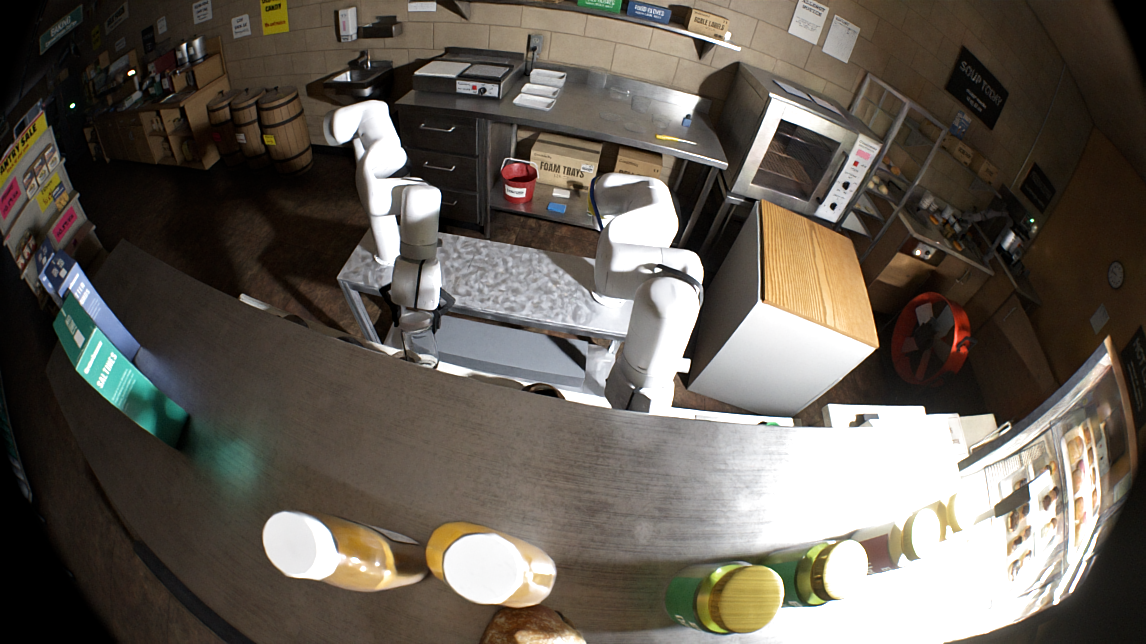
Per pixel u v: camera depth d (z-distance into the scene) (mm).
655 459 393
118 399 161
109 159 2406
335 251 2139
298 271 1972
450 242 1361
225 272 1825
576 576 289
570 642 207
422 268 687
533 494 348
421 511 311
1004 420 1366
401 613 226
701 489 370
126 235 1734
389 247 1194
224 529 213
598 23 1979
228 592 158
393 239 1188
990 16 1021
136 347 297
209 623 239
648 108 2126
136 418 185
